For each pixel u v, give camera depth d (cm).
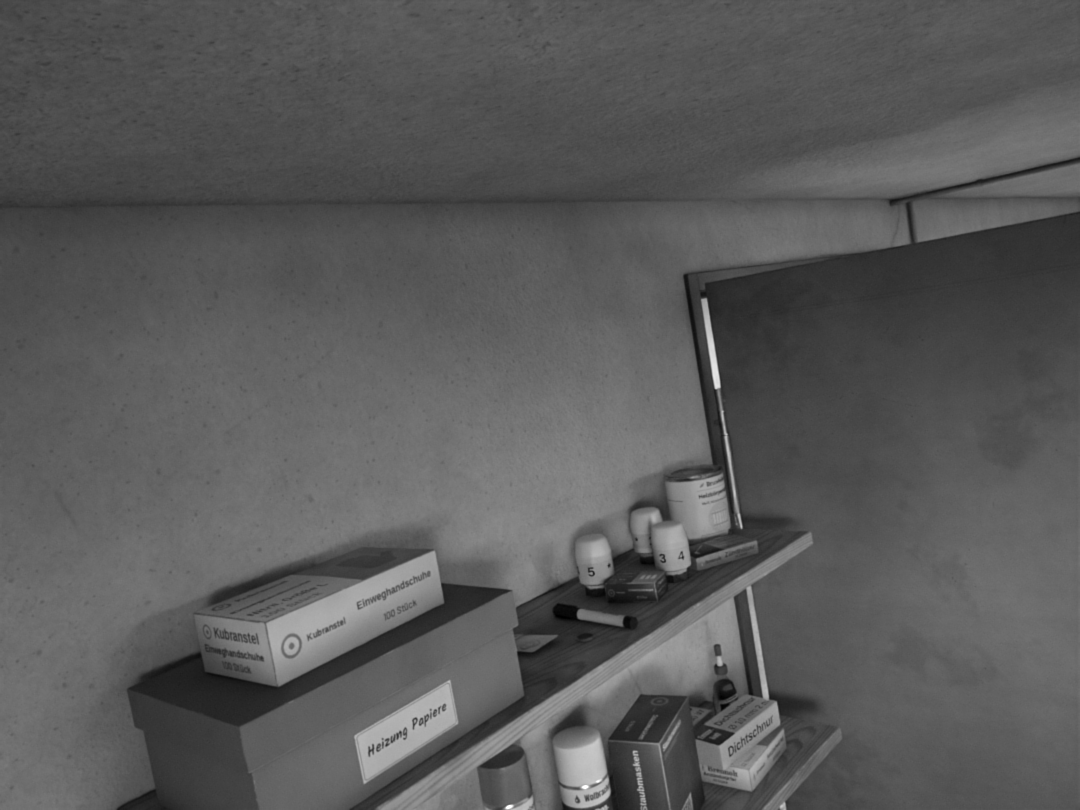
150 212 91.3
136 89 56.6
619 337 148.3
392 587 87.0
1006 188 278.2
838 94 94.7
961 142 150.6
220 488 94.7
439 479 117.2
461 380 121.4
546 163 105.3
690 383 163.1
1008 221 327.8
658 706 123.5
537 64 65.8
